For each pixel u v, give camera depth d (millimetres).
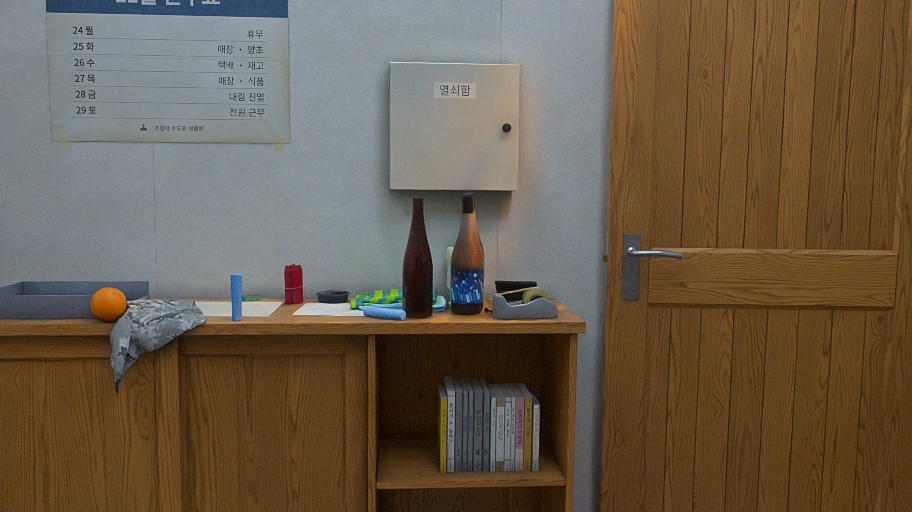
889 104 2038
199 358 1831
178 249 2111
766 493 2159
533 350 2190
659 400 2141
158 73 2056
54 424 1800
